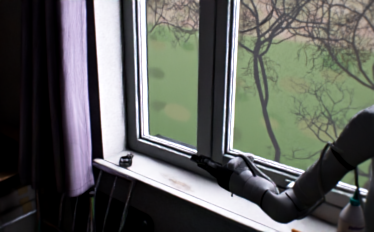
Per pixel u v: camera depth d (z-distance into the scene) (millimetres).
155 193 1742
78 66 1638
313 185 958
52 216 2312
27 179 1805
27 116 1712
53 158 1824
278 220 1038
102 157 1899
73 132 1662
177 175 1762
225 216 1493
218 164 1229
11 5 2028
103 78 1793
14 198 2031
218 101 1622
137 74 1860
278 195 1051
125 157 1871
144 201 1798
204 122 1681
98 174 1951
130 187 1666
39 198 1801
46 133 1751
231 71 1567
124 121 1949
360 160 850
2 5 2076
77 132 1682
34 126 1692
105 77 1801
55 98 1639
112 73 1827
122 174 1704
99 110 1825
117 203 1904
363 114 826
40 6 1578
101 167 1770
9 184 1763
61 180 1745
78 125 1685
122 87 1893
